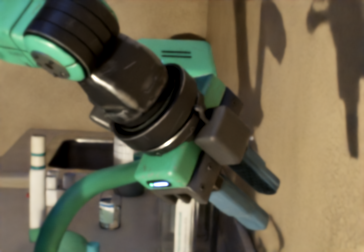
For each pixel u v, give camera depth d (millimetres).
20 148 1856
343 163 550
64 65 294
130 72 310
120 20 2062
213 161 350
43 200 1220
